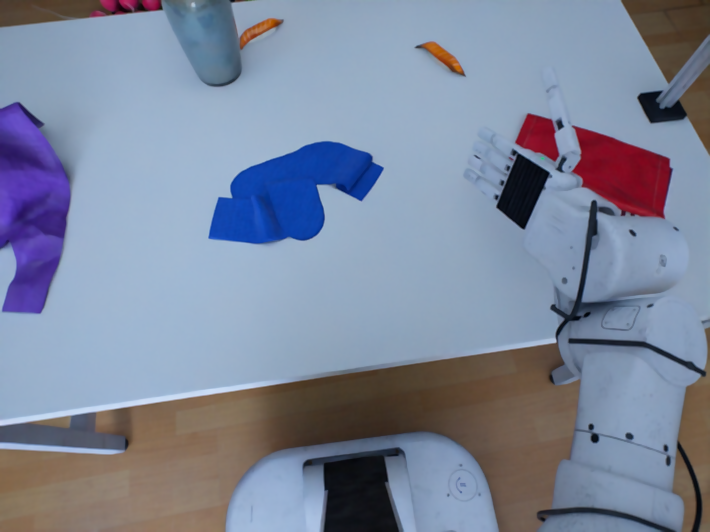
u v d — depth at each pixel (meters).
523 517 1.188
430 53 0.836
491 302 0.648
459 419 1.288
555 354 1.361
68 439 1.005
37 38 0.875
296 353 0.620
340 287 0.659
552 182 0.495
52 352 0.624
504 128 0.775
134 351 0.623
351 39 0.866
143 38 0.872
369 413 1.297
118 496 1.216
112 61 0.848
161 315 0.644
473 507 0.865
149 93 0.815
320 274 0.668
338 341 0.627
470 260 0.675
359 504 0.676
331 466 0.859
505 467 1.237
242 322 0.639
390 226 0.699
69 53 0.857
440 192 0.724
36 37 0.876
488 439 1.266
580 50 0.849
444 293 0.654
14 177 0.673
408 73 0.829
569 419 1.286
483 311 0.642
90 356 0.621
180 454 1.257
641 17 1.951
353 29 0.877
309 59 0.845
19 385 0.606
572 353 0.446
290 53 0.852
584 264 0.369
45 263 0.675
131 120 0.790
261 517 0.861
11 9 2.007
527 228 0.482
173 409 1.307
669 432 0.367
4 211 0.681
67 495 1.218
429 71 0.830
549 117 0.784
